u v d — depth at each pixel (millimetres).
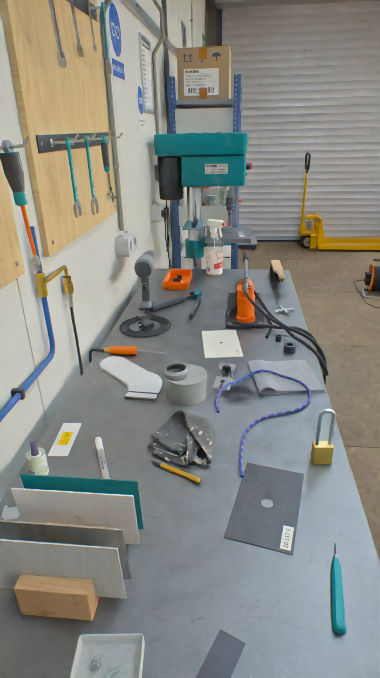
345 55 5372
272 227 6366
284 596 674
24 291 1029
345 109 5623
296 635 622
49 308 1168
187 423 1013
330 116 5675
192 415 1036
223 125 2661
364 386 2851
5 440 963
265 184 6119
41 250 1111
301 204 6181
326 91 5558
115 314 1793
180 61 2589
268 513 817
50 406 1191
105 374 1297
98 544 651
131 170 1985
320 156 5892
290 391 1180
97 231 1540
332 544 756
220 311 1722
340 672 579
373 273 4187
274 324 1599
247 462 945
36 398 1106
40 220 1081
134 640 612
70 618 648
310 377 1242
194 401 1140
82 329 1419
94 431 1052
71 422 1087
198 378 1139
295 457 956
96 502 701
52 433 1049
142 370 1295
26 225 833
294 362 1325
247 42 5415
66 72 1191
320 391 1188
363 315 3909
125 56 1835
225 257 3080
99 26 1501
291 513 816
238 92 2558
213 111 2633
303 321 1618
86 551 608
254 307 1671
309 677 575
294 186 6091
